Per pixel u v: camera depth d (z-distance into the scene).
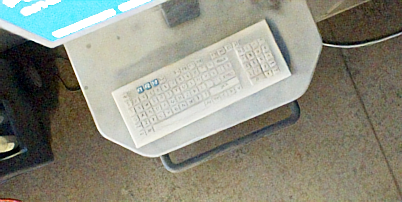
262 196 1.920
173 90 0.891
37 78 1.850
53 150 1.926
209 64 0.892
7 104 1.389
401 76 1.938
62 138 1.927
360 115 1.932
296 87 0.914
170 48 0.916
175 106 0.889
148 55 0.916
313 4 1.797
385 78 1.937
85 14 0.469
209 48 0.900
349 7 1.890
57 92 1.934
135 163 1.924
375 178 1.923
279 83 0.914
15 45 1.931
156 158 1.925
